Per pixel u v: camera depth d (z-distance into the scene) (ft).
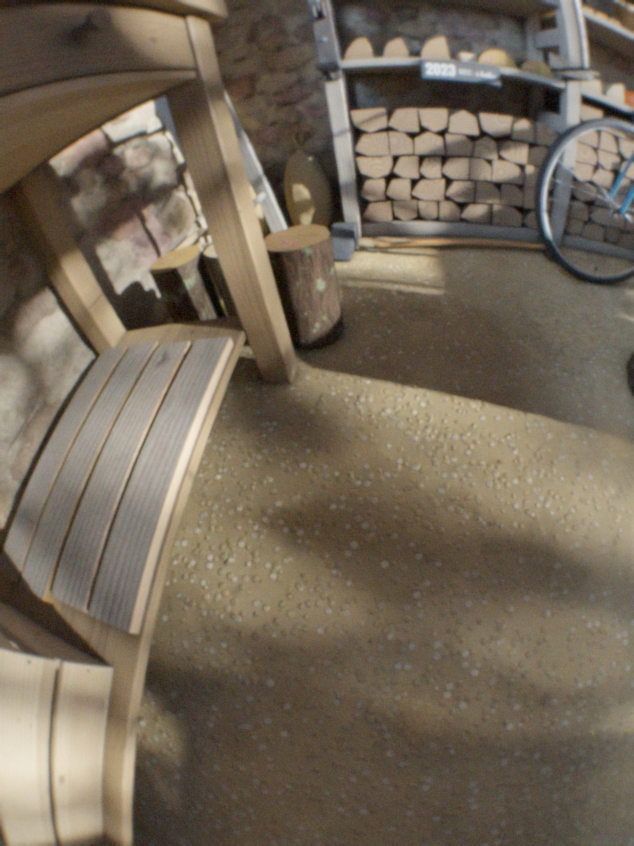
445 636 1.508
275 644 1.615
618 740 0.759
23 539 1.423
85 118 0.828
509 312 3.048
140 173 3.012
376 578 1.782
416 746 1.142
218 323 2.492
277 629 1.670
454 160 3.396
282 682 1.470
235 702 1.400
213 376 2.005
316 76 3.373
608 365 2.448
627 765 0.587
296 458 2.360
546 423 2.218
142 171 3.052
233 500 2.221
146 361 2.243
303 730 1.279
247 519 2.123
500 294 3.250
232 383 2.928
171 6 0.517
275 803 0.967
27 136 0.572
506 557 1.711
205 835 0.757
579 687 1.108
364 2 2.169
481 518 1.892
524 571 1.633
